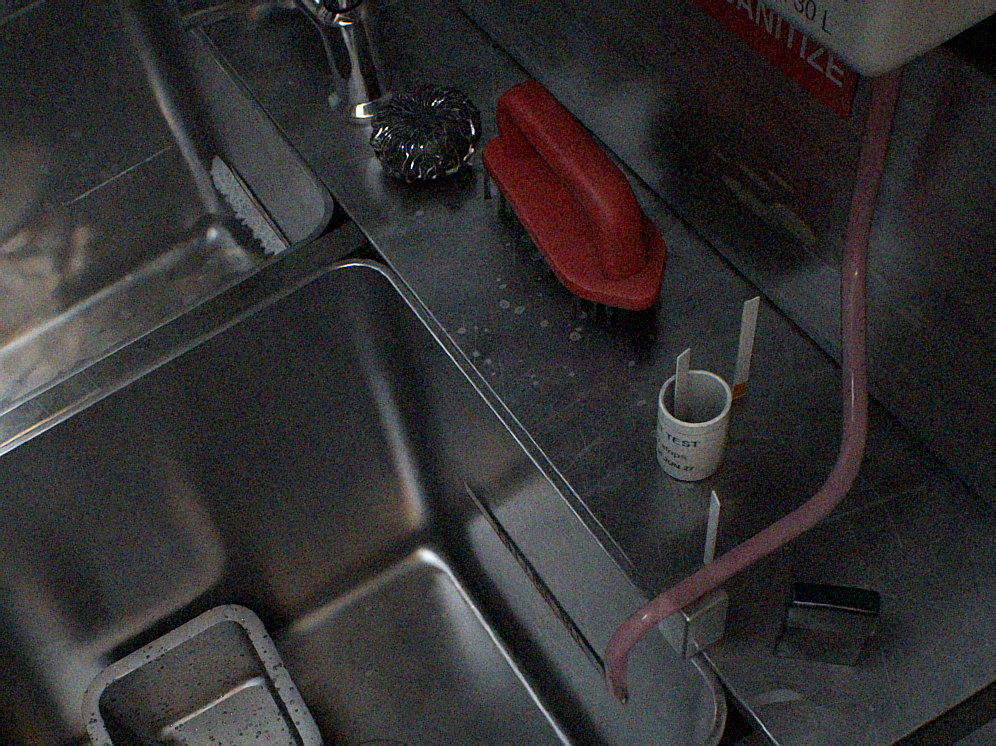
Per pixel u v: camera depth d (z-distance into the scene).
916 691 0.512
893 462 0.568
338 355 0.771
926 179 0.465
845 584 0.543
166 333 0.710
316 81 0.796
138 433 0.734
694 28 0.556
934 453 0.563
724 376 0.612
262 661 0.876
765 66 0.521
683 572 0.563
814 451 0.580
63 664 0.884
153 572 0.852
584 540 0.601
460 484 0.827
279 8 0.844
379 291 0.720
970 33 0.418
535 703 0.921
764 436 0.590
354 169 0.746
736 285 0.639
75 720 0.951
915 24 0.371
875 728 0.508
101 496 0.762
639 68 0.622
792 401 0.597
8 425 0.700
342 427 0.832
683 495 0.583
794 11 0.399
